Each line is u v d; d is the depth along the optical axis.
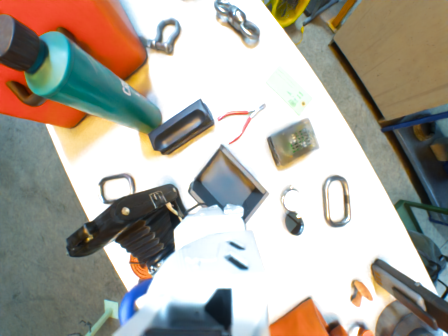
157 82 0.291
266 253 0.273
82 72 0.122
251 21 0.284
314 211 0.270
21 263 1.294
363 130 1.148
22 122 1.325
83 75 0.124
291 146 0.264
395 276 0.218
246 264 0.058
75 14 0.161
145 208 0.168
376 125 1.143
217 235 0.083
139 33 0.296
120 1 0.301
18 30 0.082
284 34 0.280
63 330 1.254
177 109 0.288
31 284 1.283
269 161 0.277
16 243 1.302
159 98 0.290
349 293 0.263
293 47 0.279
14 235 1.305
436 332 0.218
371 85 1.028
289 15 1.091
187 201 0.283
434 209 0.723
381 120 1.106
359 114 1.153
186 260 0.061
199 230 0.092
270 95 0.279
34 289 1.280
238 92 0.282
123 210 0.135
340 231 0.267
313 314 0.236
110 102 0.163
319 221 0.269
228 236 0.081
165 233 0.198
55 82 0.108
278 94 0.277
